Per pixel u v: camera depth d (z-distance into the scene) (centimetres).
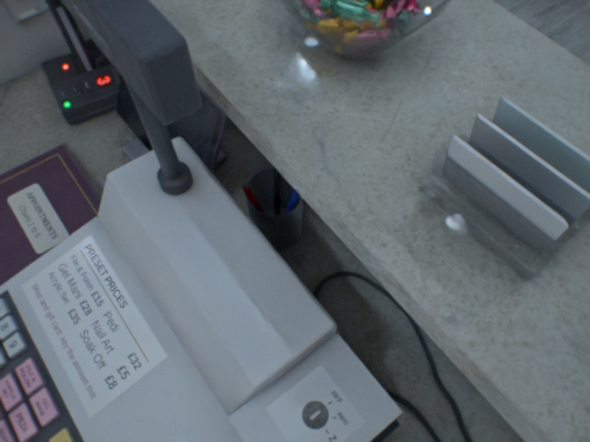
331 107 39.7
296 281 42.2
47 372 45.1
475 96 40.5
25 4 76.7
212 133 61.9
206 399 42.0
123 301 46.7
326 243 69.5
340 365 41.0
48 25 82.2
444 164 33.8
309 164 36.7
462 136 38.3
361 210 34.7
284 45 43.4
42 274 49.2
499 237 33.8
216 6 46.0
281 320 40.4
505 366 29.3
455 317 30.8
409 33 44.4
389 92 40.6
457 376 60.3
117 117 80.9
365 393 39.9
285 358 38.8
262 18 45.2
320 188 35.7
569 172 31.7
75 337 46.0
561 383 28.8
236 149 77.8
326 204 35.2
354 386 40.2
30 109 81.5
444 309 31.1
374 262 33.7
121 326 45.8
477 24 45.2
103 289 47.6
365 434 38.3
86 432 42.5
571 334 30.3
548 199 31.1
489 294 31.6
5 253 65.4
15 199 69.7
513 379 28.9
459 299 31.4
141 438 41.6
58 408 43.6
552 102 40.3
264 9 45.9
